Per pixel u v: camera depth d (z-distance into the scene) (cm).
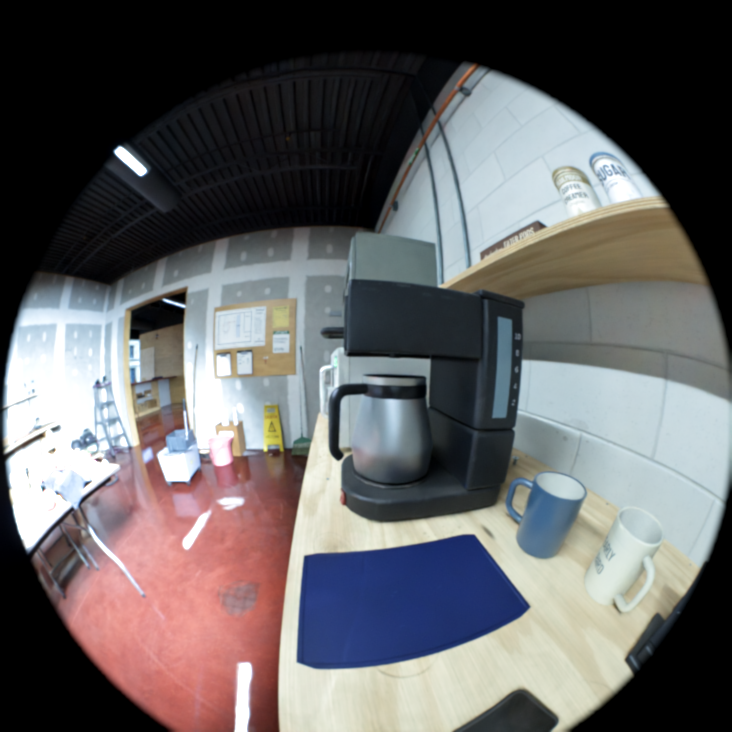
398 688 8.7
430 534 28.7
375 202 229.8
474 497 31.8
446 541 26.7
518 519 26.3
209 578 87.7
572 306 34.4
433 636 13.6
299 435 299.6
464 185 57.7
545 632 10.2
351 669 10.7
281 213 290.5
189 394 257.1
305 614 16.0
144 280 190.6
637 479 20.1
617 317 22.7
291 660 10.8
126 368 224.6
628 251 9.8
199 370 252.9
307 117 78.0
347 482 34.9
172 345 628.8
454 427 35.5
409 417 32.0
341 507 35.3
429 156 72.4
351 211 311.2
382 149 150.2
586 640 6.3
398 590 19.5
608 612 7.5
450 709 5.8
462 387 32.5
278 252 234.3
